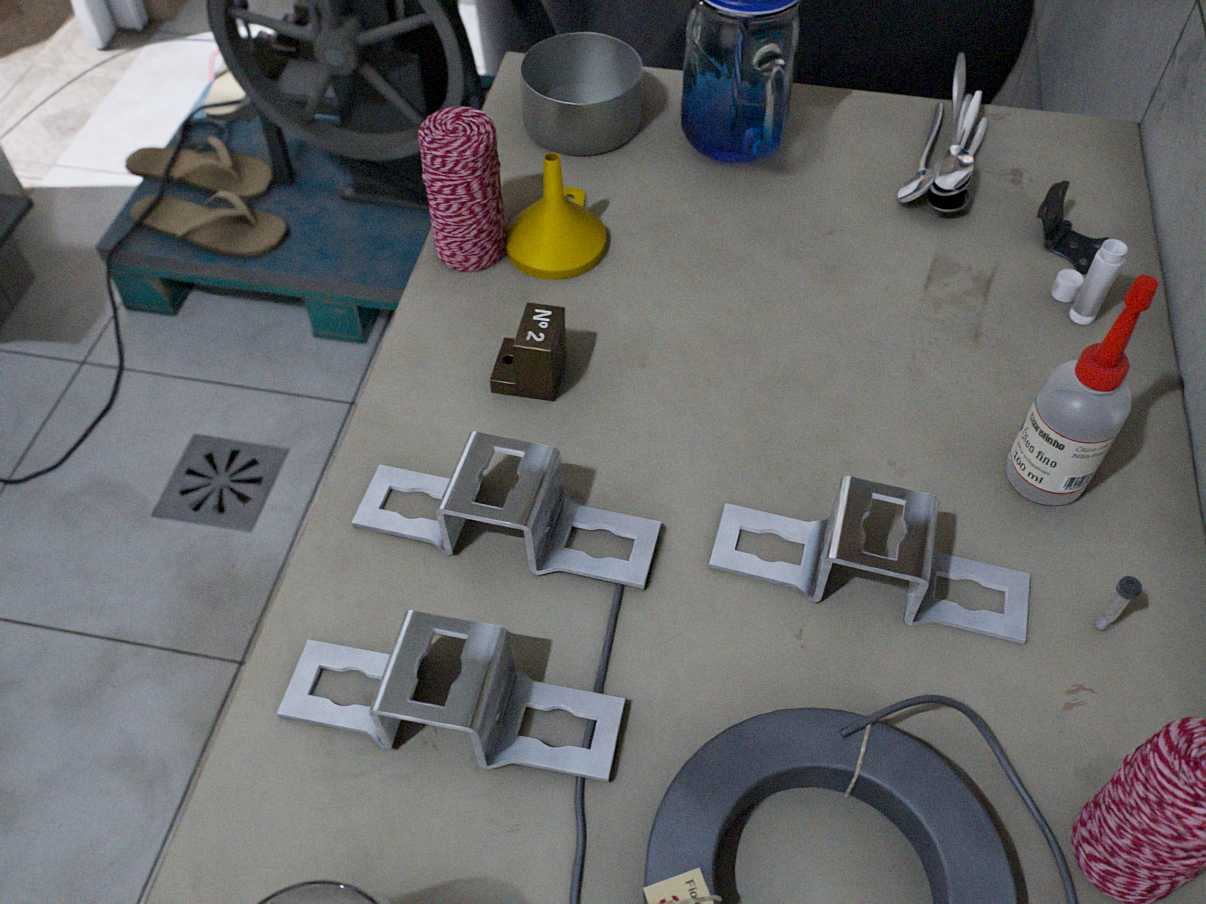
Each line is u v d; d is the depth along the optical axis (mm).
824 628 583
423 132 679
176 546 1560
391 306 1707
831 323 717
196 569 1537
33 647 1465
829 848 514
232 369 1762
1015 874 507
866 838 517
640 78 806
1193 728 444
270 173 1816
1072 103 1061
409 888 503
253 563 1543
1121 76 917
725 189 798
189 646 1466
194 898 501
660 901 472
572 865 509
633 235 769
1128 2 929
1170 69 801
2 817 1328
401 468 647
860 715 525
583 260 739
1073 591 596
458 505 573
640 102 824
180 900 500
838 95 867
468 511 570
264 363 1770
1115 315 721
